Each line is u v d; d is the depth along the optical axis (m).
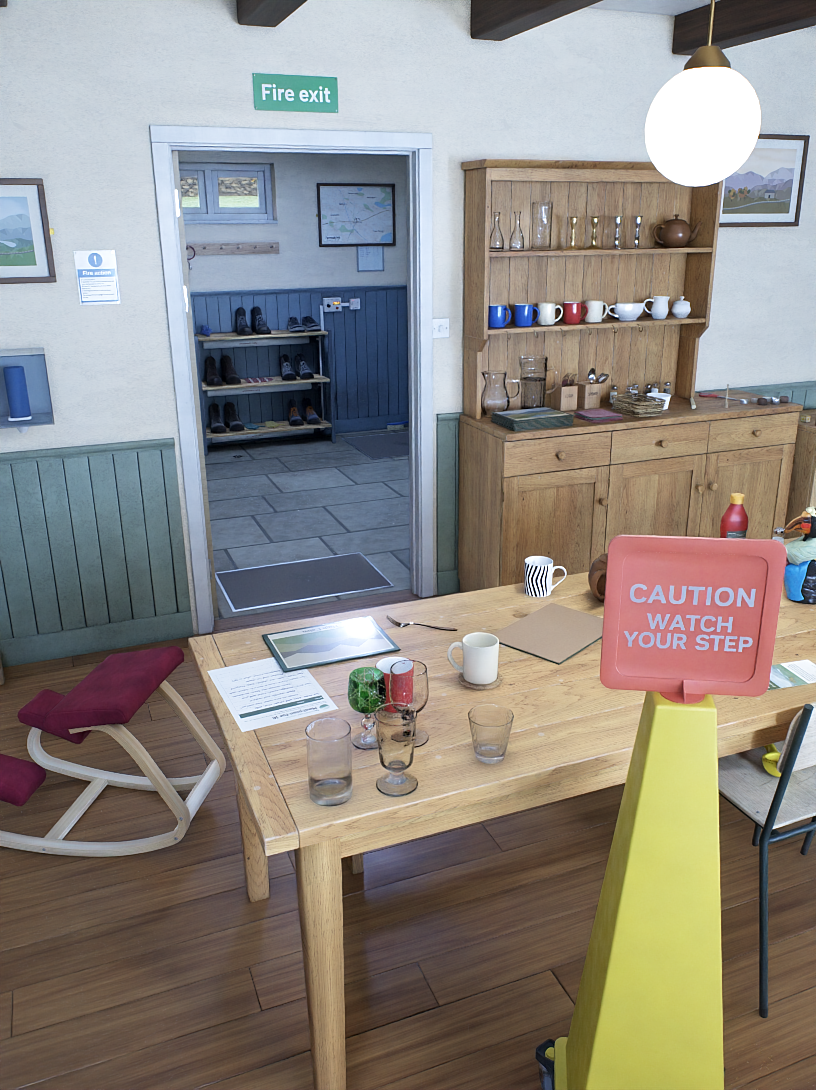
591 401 4.267
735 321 4.639
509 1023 2.070
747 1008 2.101
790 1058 1.975
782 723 1.911
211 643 2.225
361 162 7.317
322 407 7.661
